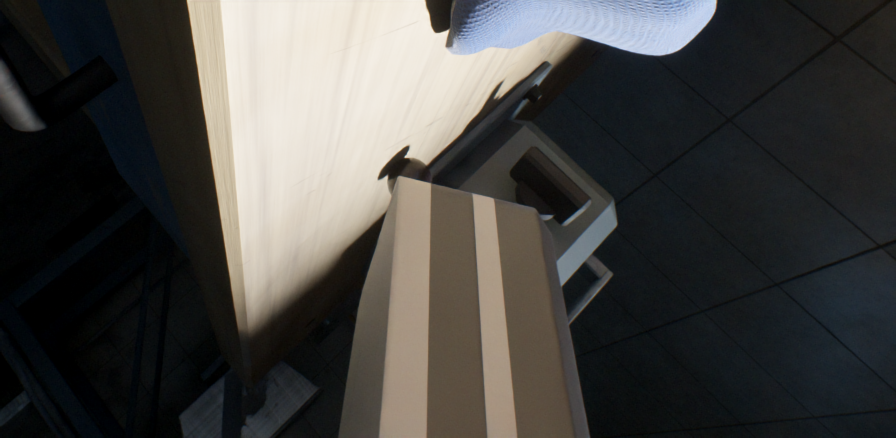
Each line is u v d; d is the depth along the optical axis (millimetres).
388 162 281
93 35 273
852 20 733
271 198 192
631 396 1602
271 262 255
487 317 60
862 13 721
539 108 623
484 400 53
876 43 728
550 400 54
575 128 1190
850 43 749
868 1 710
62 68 570
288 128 160
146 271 2549
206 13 101
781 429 1240
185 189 202
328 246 323
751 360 1192
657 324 1348
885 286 896
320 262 341
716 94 923
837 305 975
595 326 1540
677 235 1149
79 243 2564
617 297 1401
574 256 386
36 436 2996
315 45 136
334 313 2367
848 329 985
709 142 980
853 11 727
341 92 169
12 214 2095
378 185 303
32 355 2393
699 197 1059
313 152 190
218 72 116
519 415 52
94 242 2569
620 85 1049
